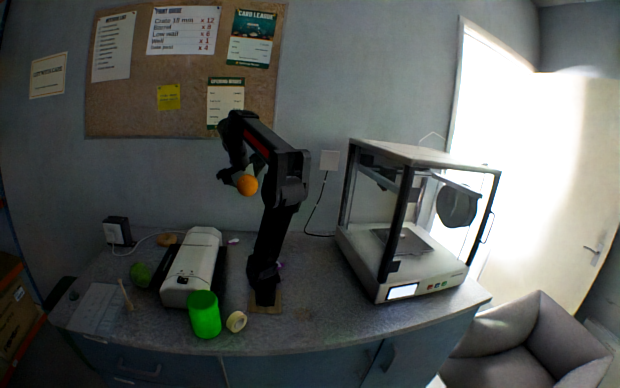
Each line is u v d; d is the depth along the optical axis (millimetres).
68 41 588
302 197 493
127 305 477
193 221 989
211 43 776
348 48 905
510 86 1508
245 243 939
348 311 635
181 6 694
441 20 936
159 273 622
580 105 825
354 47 908
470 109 2003
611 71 573
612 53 519
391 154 618
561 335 599
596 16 531
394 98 1016
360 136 1038
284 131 961
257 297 608
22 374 391
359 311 637
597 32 580
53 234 814
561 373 481
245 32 791
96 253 913
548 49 1055
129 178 863
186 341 454
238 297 641
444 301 675
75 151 755
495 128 1726
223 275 726
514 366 659
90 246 894
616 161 602
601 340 498
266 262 569
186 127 855
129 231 774
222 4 732
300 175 513
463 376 739
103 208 866
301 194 487
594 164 766
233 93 858
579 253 834
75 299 433
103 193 847
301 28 841
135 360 453
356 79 955
